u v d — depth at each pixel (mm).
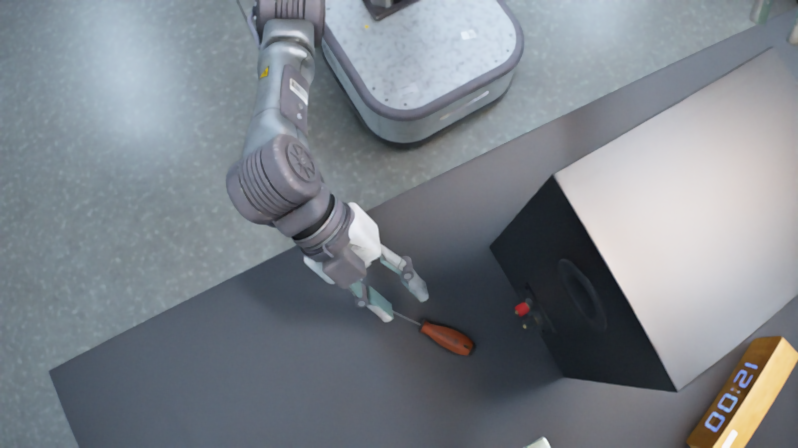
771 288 450
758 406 680
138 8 1717
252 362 768
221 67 1674
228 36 1694
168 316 779
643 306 447
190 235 1576
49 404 1477
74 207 1589
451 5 1428
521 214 594
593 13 1720
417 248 800
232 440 747
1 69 1681
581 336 605
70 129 1637
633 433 752
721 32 1720
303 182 562
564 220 491
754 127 479
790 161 473
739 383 726
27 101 1656
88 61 1681
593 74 1678
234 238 1575
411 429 753
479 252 799
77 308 1533
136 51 1686
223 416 754
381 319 781
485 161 824
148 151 1623
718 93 484
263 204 562
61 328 1521
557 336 696
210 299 784
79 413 750
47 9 1724
